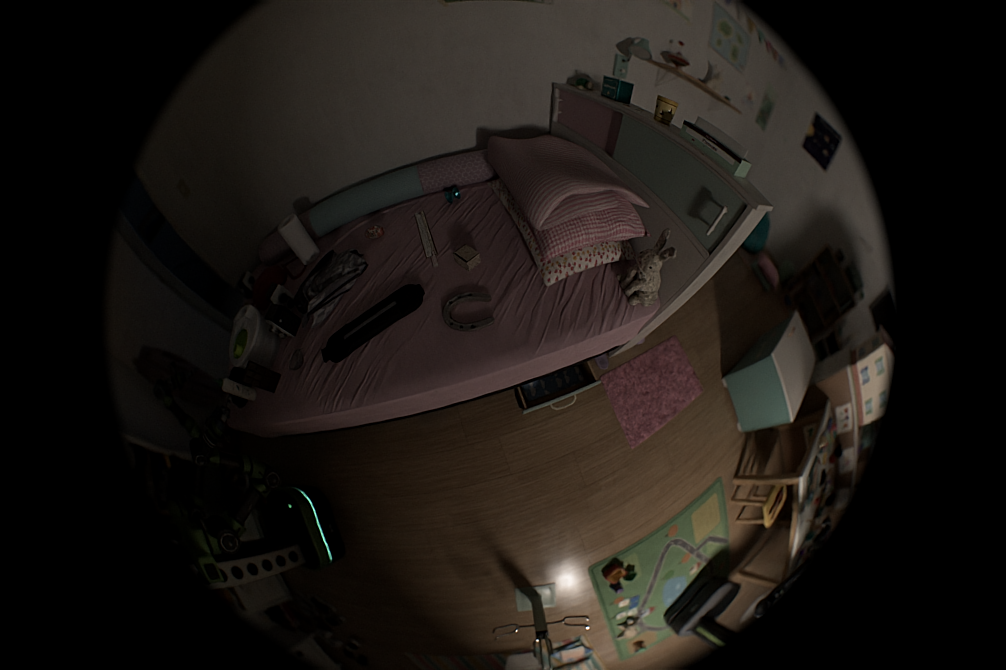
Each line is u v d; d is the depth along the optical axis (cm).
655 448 86.4
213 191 37.8
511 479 86.9
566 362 74.9
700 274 45.9
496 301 64.2
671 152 39.0
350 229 84.6
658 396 98.1
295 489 62.7
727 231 33.3
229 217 54.9
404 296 64.3
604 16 30.1
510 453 92.7
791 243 104.4
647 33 32.8
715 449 78.3
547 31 41.7
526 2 27.7
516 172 53.3
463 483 86.5
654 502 72.5
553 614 44.2
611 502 76.8
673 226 50.0
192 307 67.9
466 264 66.5
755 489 53.8
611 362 109.7
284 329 56.5
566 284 65.8
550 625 39.1
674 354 107.9
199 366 69.1
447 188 90.5
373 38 30.3
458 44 44.0
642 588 43.8
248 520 43.6
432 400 63.1
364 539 67.8
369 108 57.2
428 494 83.6
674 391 98.1
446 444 95.4
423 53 44.0
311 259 76.3
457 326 60.0
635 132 46.6
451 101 67.3
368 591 48.0
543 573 60.9
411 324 62.2
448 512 79.4
